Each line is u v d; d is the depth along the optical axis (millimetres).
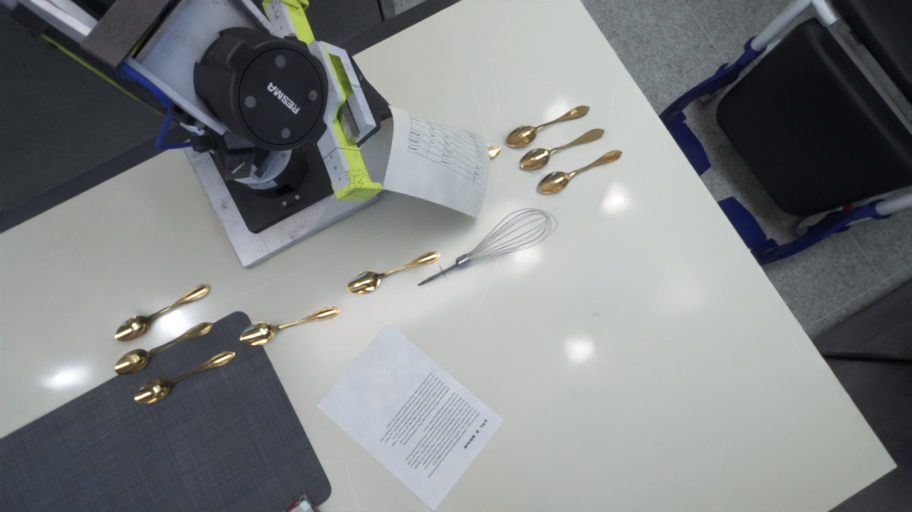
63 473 615
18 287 656
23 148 1209
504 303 653
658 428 626
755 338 646
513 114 698
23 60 1007
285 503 609
